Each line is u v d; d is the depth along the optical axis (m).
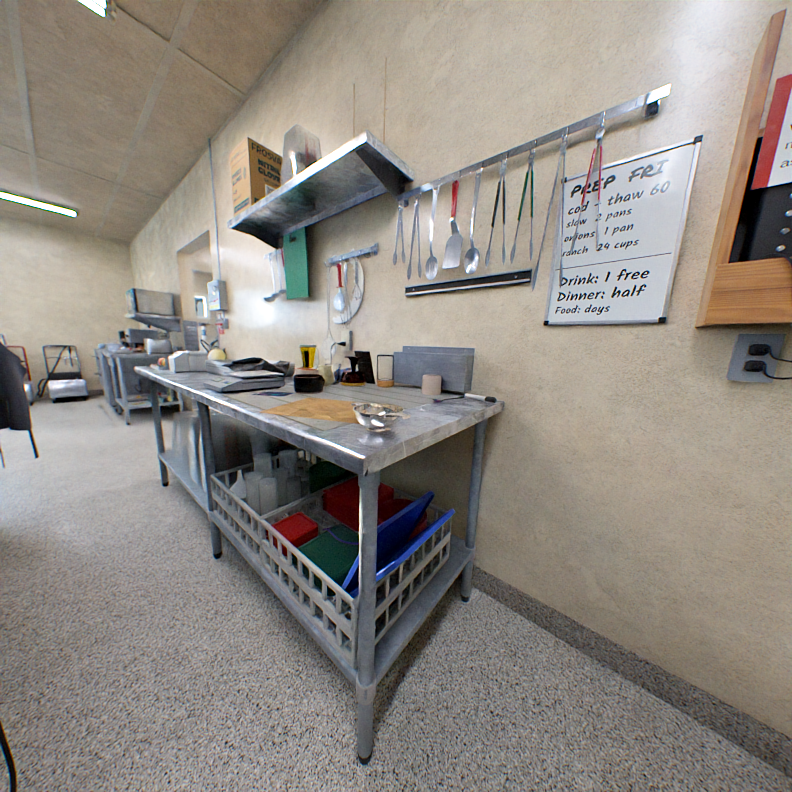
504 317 1.045
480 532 1.217
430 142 1.150
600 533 0.930
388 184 1.207
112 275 5.117
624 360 0.837
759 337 0.653
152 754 0.724
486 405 0.955
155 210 3.769
